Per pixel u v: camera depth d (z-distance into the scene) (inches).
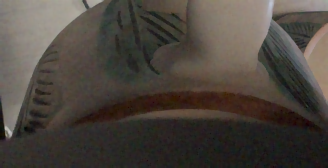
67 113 5.45
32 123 5.93
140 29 6.44
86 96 5.55
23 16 16.50
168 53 5.73
